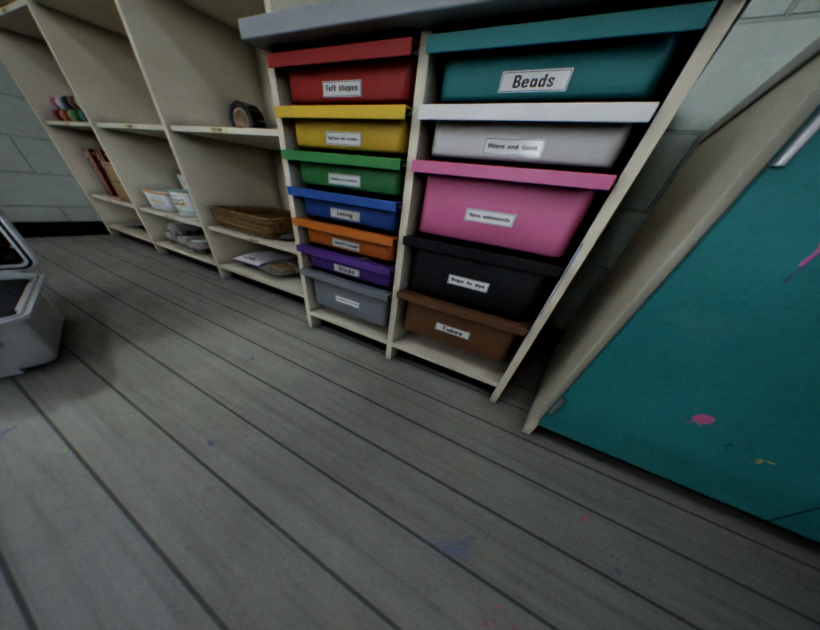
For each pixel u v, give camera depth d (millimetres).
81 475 429
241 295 1107
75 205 1543
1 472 420
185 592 326
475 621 332
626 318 385
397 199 935
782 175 244
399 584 355
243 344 800
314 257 743
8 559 334
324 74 470
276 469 474
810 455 350
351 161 509
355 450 525
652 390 404
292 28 412
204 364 700
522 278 494
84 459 452
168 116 865
